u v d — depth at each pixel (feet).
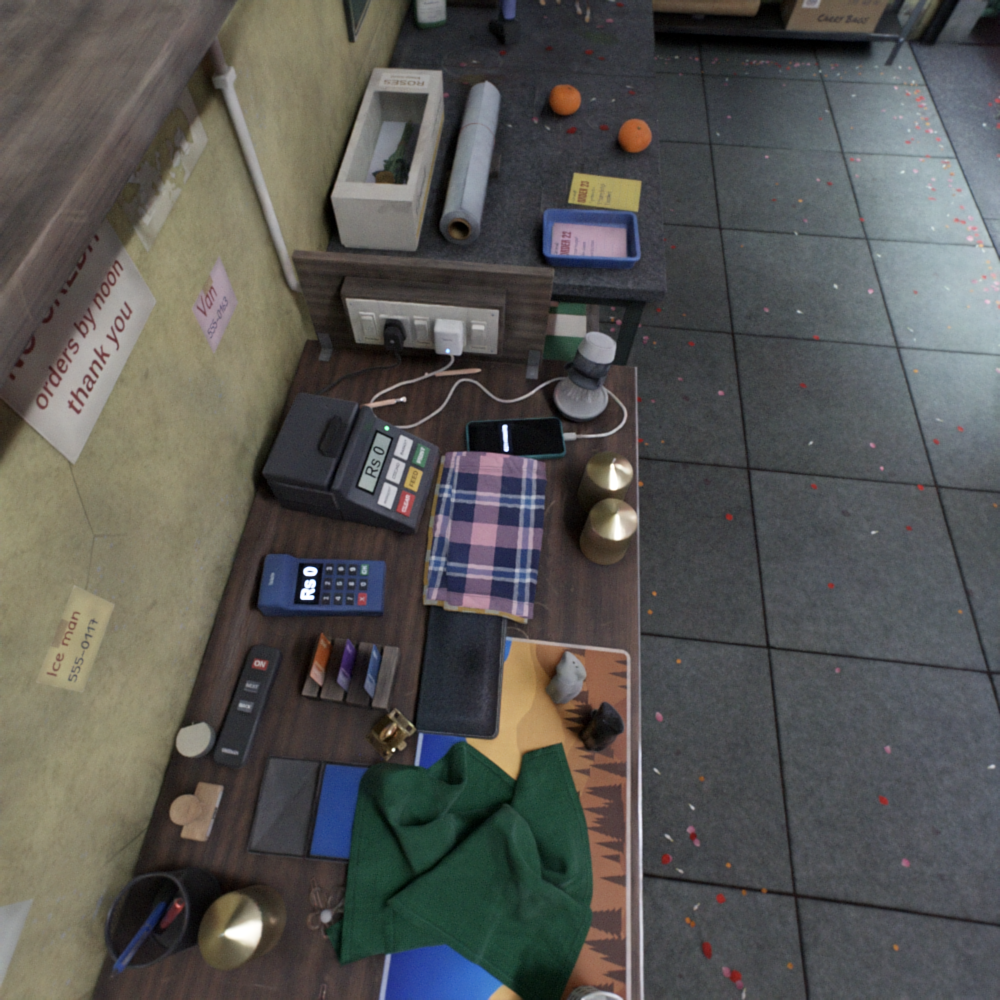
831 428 6.348
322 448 2.771
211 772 2.534
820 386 6.611
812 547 5.710
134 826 2.366
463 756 2.477
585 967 2.206
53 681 1.840
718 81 9.464
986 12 10.193
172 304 2.269
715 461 6.168
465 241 3.822
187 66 0.988
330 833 2.384
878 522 5.827
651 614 5.418
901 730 4.937
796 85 9.392
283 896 2.325
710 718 4.995
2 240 0.725
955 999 4.130
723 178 8.326
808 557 5.662
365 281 3.100
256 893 2.169
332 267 3.080
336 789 2.459
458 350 3.157
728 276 7.423
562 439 3.265
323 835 2.381
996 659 5.202
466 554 2.959
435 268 3.011
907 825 4.616
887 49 9.850
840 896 4.406
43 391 1.684
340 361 3.579
